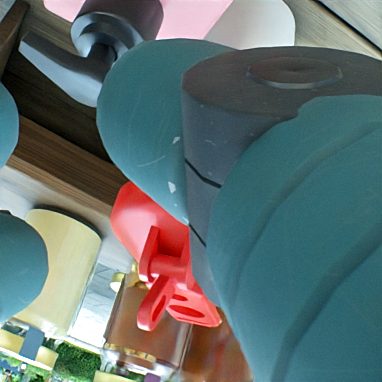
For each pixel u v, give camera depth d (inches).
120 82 3.33
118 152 3.33
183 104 2.43
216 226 1.99
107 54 7.33
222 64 2.73
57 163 19.71
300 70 2.49
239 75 2.51
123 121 3.17
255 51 2.94
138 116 3.04
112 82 3.43
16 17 16.43
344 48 14.27
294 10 13.74
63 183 14.67
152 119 2.90
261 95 2.21
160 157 2.80
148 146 2.91
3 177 14.91
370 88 2.19
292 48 2.95
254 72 2.48
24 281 4.06
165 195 2.88
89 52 7.38
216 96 2.24
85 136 23.46
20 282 4.02
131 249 10.23
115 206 10.17
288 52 2.87
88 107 21.28
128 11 7.25
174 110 2.76
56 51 6.95
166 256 9.04
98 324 280.24
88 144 24.03
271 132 1.97
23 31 18.29
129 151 3.13
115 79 3.40
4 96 3.79
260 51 2.94
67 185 14.70
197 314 10.76
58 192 14.50
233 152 2.14
